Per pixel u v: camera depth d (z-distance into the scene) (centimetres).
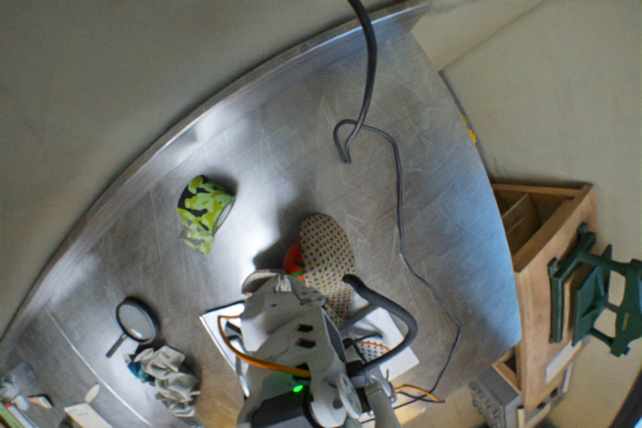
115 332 31.4
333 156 28.3
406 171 29.0
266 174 28.3
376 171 28.9
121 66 10.2
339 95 27.0
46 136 9.4
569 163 60.1
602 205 50.4
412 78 26.8
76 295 29.8
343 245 28.2
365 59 26.2
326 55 22.4
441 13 27.3
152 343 31.9
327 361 10.8
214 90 20.7
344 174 28.7
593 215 53.2
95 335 31.4
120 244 28.7
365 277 31.3
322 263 25.3
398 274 31.5
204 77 17.6
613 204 45.2
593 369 67.2
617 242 46.9
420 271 31.6
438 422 163.3
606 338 40.1
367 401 18.1
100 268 29.2
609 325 55.5
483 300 33.6
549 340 61.0
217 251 29.6
